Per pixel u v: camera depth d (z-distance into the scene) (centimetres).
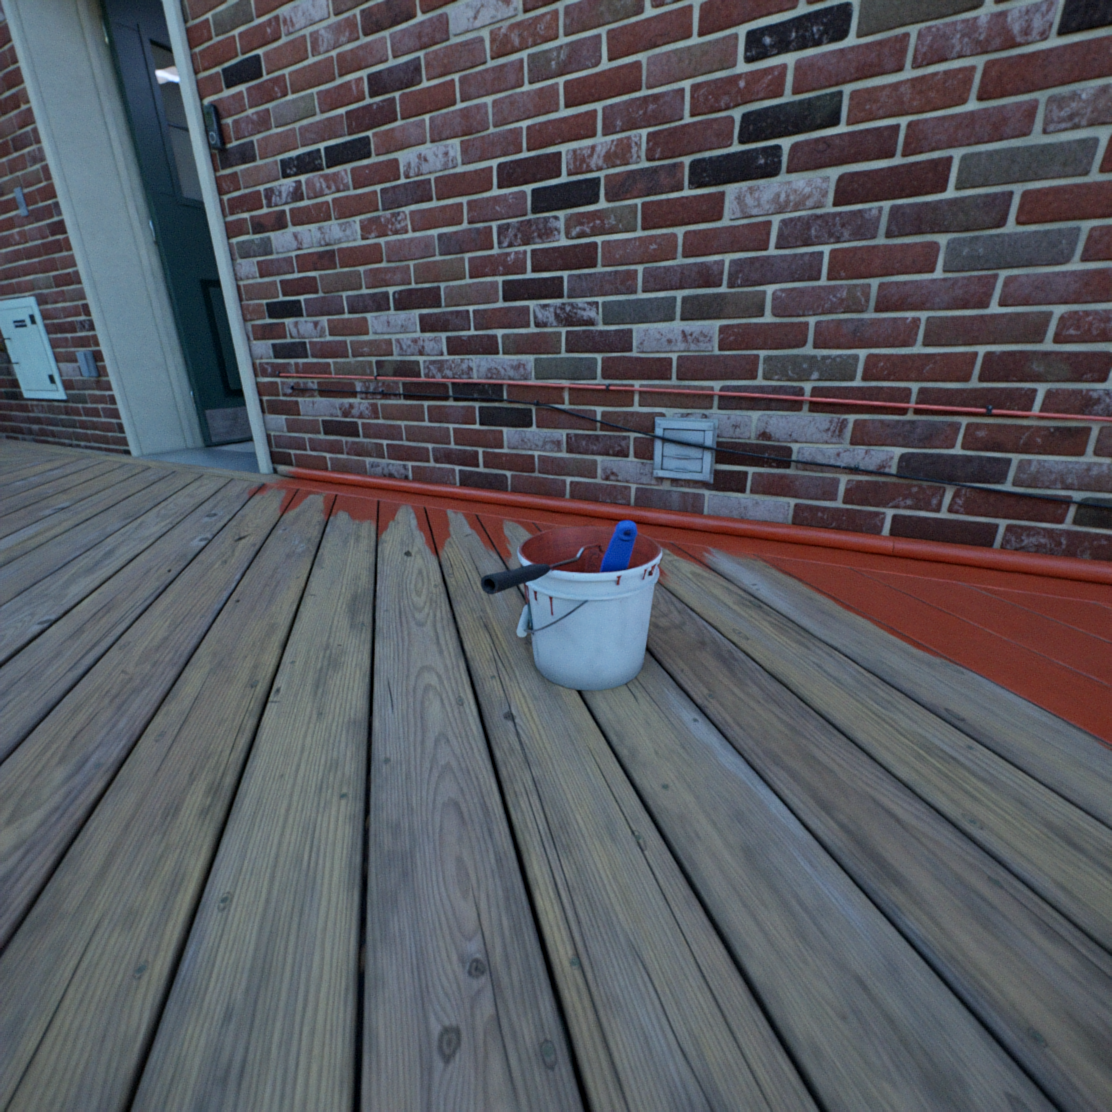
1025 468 113.0
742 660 86.0
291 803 60.1
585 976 42.9
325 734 71.0
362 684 81.5
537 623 78.9
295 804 59.9
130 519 169.1
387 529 154.5
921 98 103.3
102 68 242.8
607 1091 36.2
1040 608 101.0
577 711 74.6
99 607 109.0
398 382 185.7
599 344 147.9
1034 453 111.6
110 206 252.6
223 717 74.7
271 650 91.5
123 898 49.8
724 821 56.7
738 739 68.6
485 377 168.3
